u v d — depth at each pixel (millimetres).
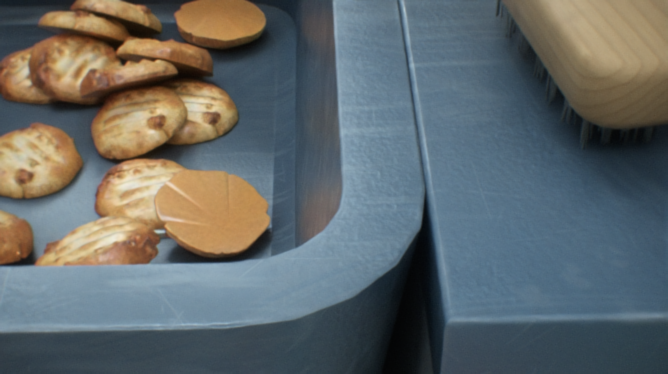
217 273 263
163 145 531
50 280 261
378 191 287
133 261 405
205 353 256
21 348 253
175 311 253
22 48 602
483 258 267
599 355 258
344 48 343
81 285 259
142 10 580
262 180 509
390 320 295
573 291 257
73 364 258
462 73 332
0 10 626
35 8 626
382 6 364
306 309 253
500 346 255
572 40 284
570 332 253
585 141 304
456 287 259
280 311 252
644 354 258
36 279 261
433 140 305
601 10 294
